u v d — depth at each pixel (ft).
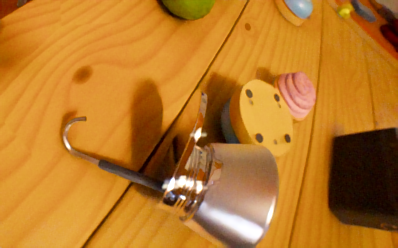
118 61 0.809
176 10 0.924
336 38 1.626
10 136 0.595
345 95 1.295
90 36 0.816
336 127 1.111
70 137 0.648
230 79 0.959
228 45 1.052
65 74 0.725
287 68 1.159
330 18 1.763
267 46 1.173
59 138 0.636
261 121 0.688
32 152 0.597
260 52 1.124
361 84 1.453
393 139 0.850
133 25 0.903
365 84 1.479
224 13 1.154
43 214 0.539
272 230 0.719
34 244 0.502
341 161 0.945
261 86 0.758
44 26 0.772
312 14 1.631
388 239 0.887
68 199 0.575
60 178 0.592
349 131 1.143
